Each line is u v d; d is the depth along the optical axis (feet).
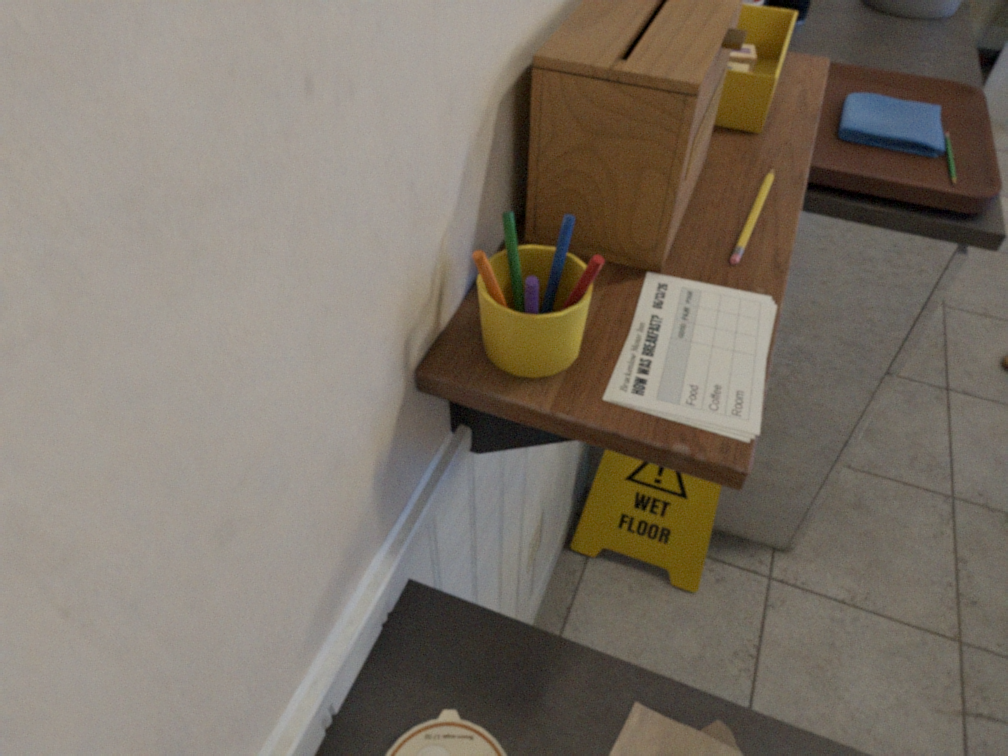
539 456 3.555
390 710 1.815
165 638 1.058
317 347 1.240
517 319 1.539
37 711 0.856
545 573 5.010
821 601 5.246
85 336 0.769
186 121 0.819
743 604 5.221
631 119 1.694
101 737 0.982
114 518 0.888
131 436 0.876
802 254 3.814
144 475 0.917
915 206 3.525
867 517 5.754
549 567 5.110
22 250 0.673
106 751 1.001
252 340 1.056
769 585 5.335
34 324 0.707
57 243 0.706
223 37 0.837
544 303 1.722
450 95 1.463
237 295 0.994
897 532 5.661
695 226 2.114
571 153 1.812
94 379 0.797
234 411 1.063
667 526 5.068
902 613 5.190
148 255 0.821
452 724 1.561
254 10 0.872
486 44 1.563
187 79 0.803
